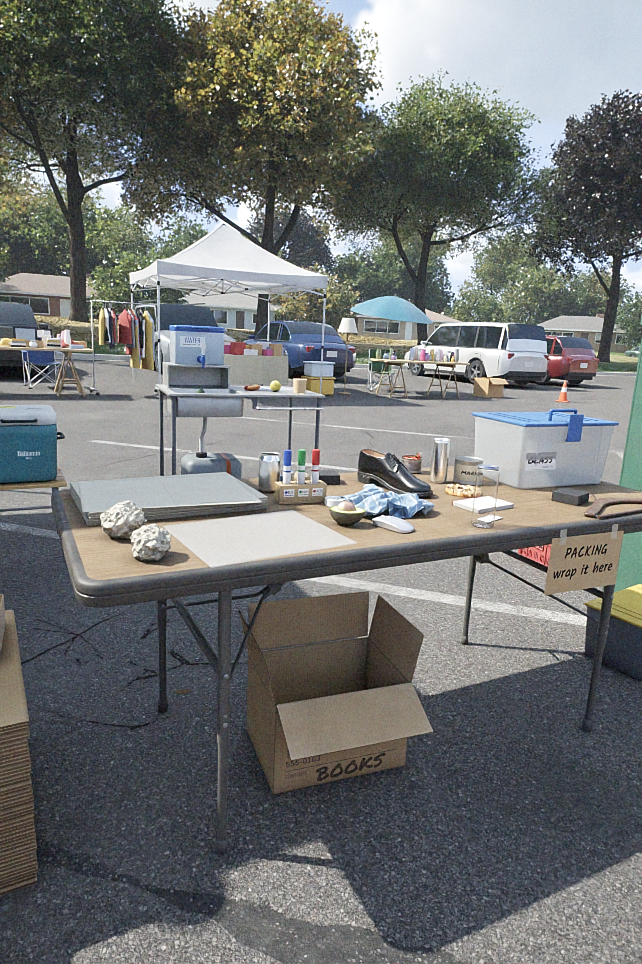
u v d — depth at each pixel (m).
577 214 34.010
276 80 24.342
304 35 25.952
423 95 31.705
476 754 1.883
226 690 1.381
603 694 2.244
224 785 1.439
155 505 1.553
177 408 3.479
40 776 1.704
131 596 1.179
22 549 3.397
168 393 3.422
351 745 1.576
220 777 1.432
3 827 1.314
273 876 1.425
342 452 6.722
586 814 1.661
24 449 3.144
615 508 1.883
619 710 2.149
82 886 1.376
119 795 1.648
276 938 1.279
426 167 29.716
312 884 1.409
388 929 1.310
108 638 2.474
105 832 1.526
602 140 33.480
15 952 1.225
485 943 1.290
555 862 1.501
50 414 3.169
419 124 30.243
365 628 2.018
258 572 1.288
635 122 32.962
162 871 1.424
